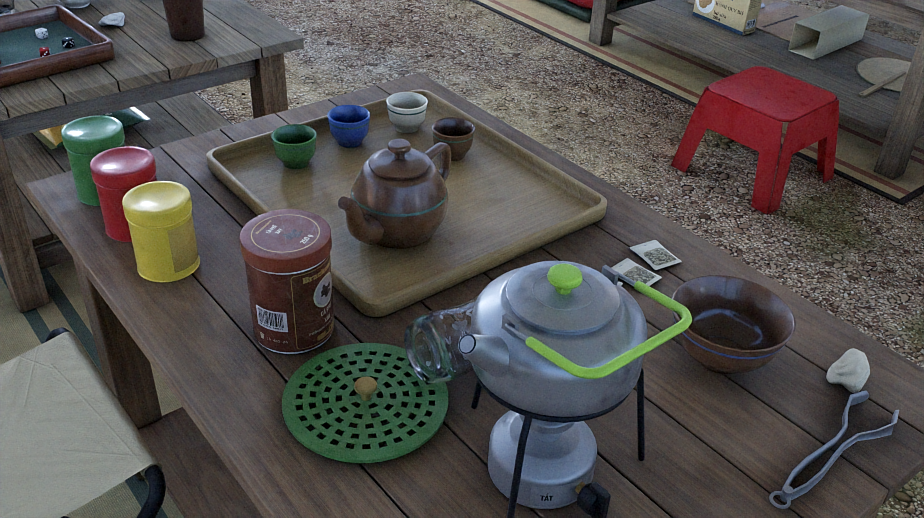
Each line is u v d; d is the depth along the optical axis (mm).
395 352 929
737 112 2186
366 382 864
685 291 959
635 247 1116
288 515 767
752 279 1078
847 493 813
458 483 804
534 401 677
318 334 932
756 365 896
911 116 2250
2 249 1675
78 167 1118
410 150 1074
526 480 762
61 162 2019
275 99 1897
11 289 1742
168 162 1245
